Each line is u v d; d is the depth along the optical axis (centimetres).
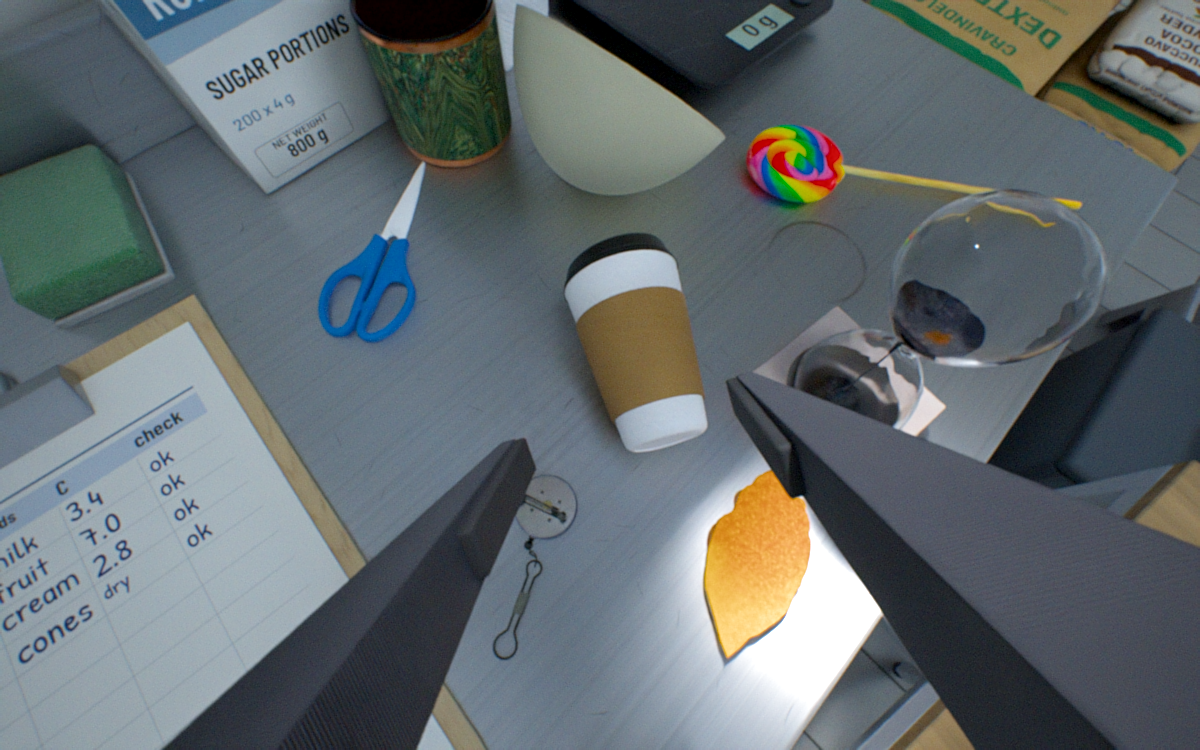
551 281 32.7
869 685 102.4
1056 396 94.4
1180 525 39.3
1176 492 40.4
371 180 35.5
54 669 22.8
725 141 38.3
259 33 28.1
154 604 24.0
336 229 33.7
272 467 26.8
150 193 34.3
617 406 25.2
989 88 41.8
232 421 27.7
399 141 37.0
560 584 25.4
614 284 25.6
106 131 33.4
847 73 41.9
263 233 33.3
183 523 25.5
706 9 41.8
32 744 21.7
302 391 29.0
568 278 27.4
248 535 25.4
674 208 35.5
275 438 27.6
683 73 39.0
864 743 87.3
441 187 35.5
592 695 23.6
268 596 24.3
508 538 26.2
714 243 34.4
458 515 6.3
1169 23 132.1
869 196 36.6
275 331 30.5
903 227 35.6
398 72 29.4
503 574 25.5
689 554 26.2
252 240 33.1
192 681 22.8
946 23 102.4
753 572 25.0
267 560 25.0
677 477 27.8
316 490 26.5
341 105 34.3
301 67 30.9
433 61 28.7
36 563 24.5
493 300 31.9
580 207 35.2
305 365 29.7
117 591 24.2
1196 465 41.4
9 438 26.4
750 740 23.1
